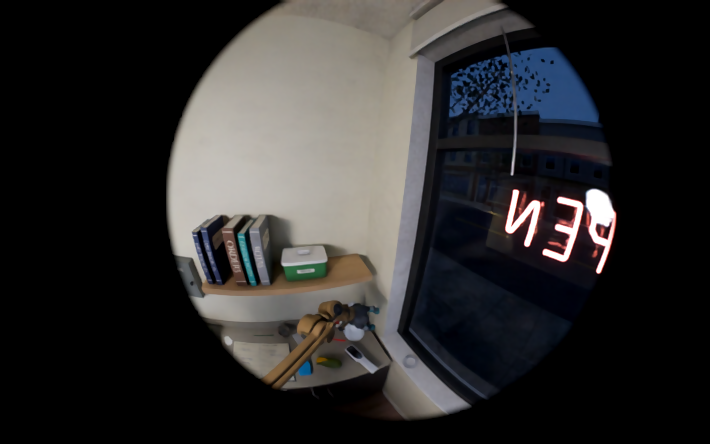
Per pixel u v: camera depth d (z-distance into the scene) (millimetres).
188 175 346
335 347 668
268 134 543
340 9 423
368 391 655
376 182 804
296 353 240
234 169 489
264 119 516
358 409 557
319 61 563
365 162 810
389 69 700
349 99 692
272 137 556
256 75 432
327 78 609
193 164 357
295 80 538
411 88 551
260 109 494
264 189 581
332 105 659
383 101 749
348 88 674
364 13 469
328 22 500
